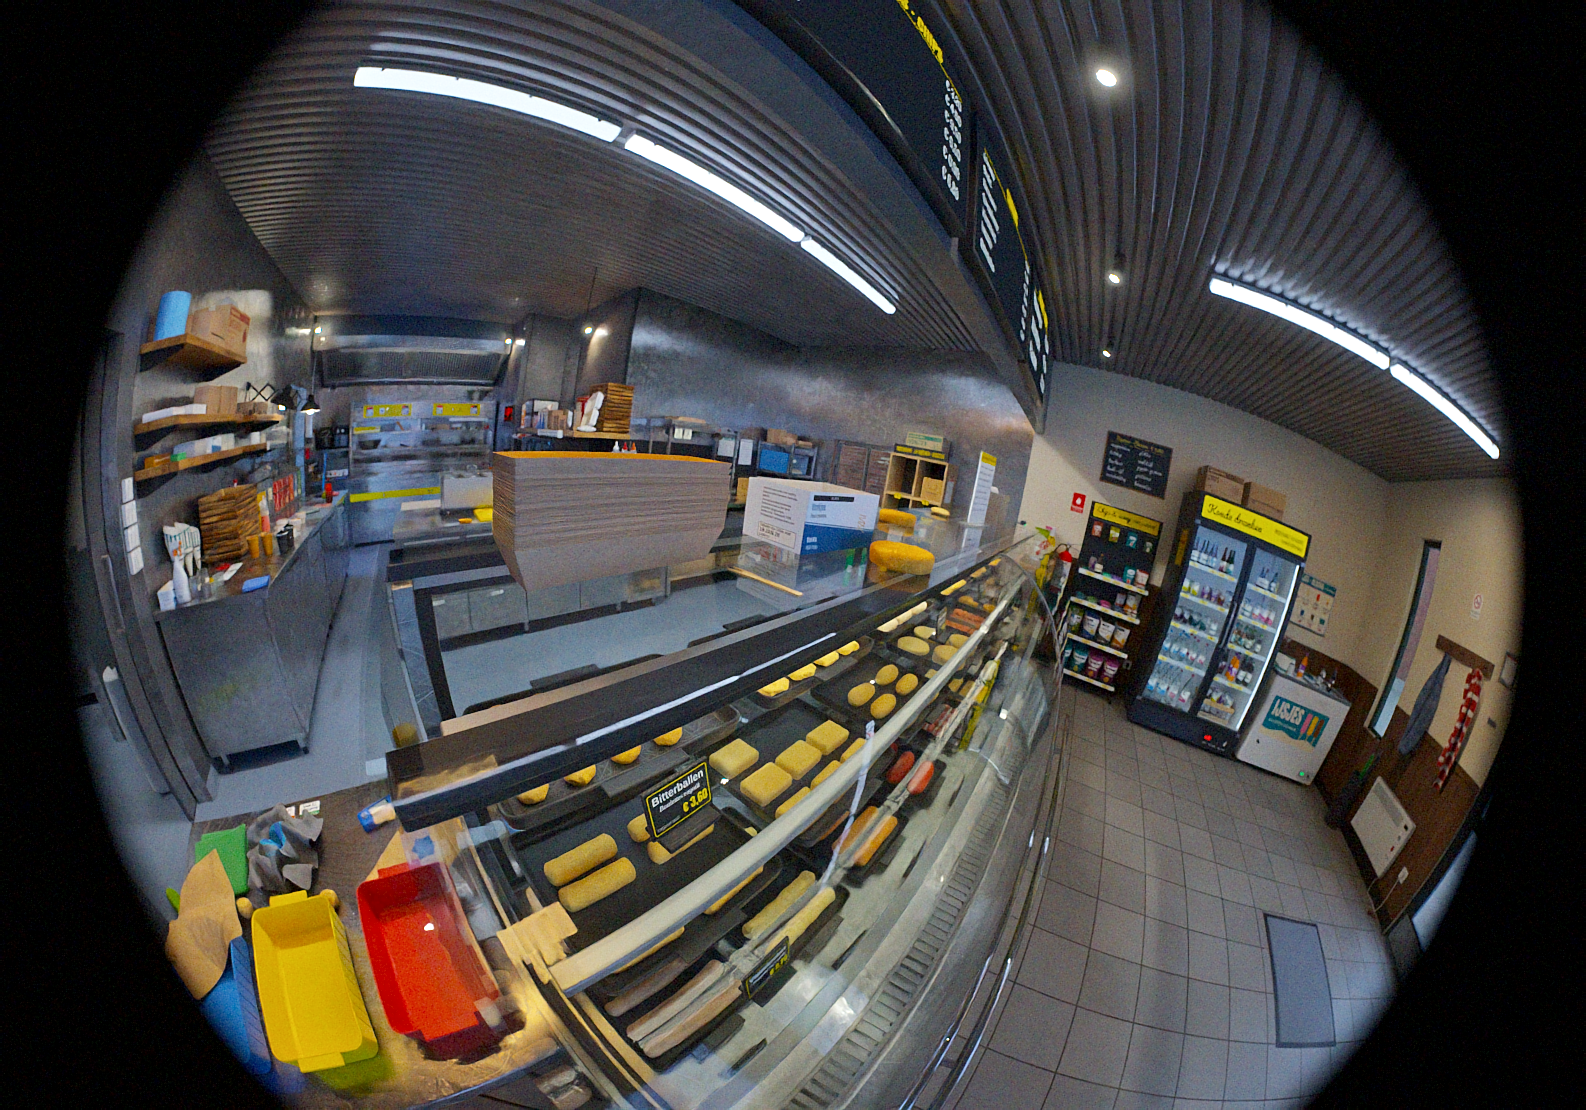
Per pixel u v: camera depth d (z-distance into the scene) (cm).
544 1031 10.6
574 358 417.2
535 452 29.1
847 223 187.0
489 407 475.8
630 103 89.0
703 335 394.4
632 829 42.9
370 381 335.1
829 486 64.9
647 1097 15.2
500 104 63.1
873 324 368.1
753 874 40.8
